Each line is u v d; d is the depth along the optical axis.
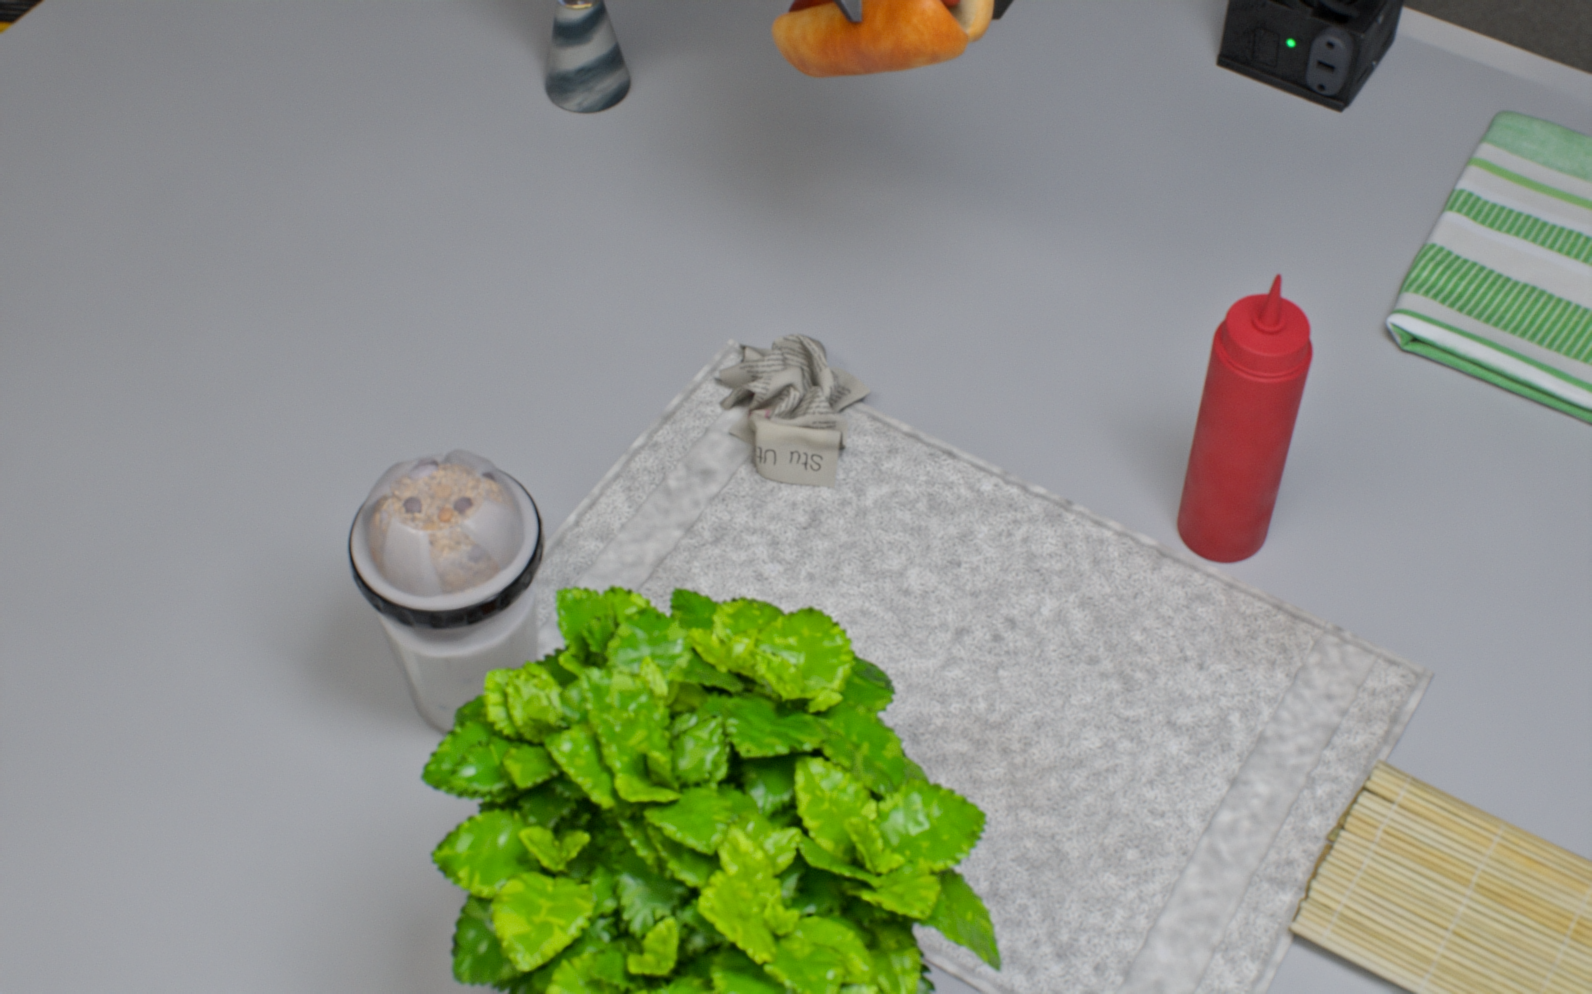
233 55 1.598
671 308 1.439
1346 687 1.247
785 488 1.339
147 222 1.491
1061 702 1.242
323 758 1.226
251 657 1.268
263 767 1.222
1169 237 1.478
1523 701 1.246
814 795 0.981
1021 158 1.526
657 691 1.002
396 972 1.144
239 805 1.207
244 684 1.257
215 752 1.228
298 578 1.303
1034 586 1.292
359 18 1.623
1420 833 1.180
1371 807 1.188
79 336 1.426
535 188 1.510
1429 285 1.426
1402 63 1.587
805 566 1.302
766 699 1.010
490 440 1.369
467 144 1.538
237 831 1.197
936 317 1.433
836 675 1.022
